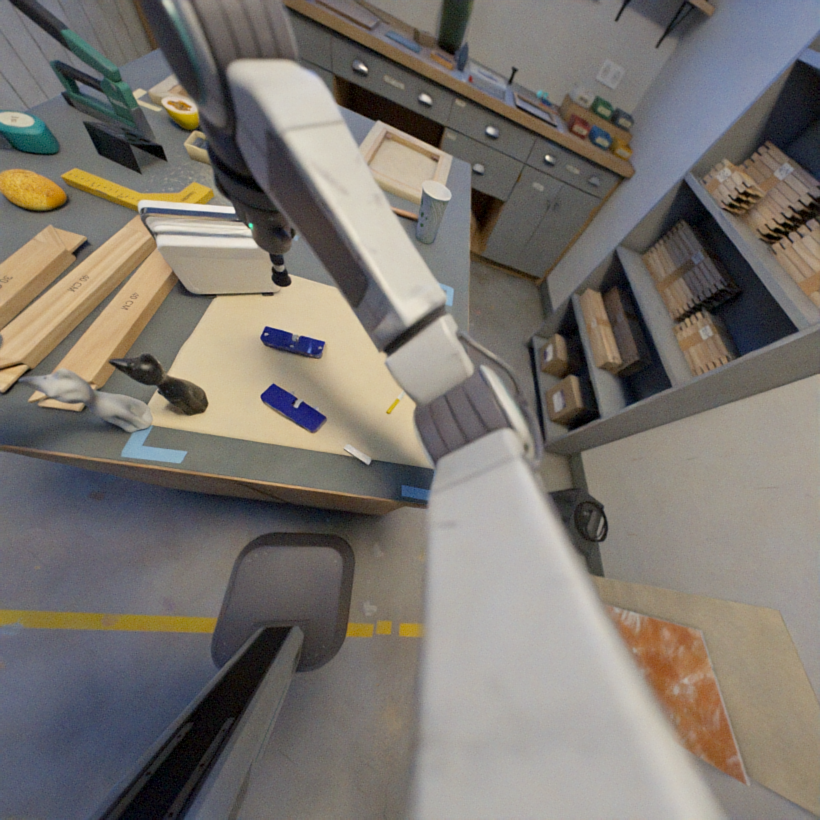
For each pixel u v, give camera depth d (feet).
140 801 0.897
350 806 2.759
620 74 5.294
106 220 1.478
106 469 2.110
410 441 1.438
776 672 2.461
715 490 3.188
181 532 3.287
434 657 0.253
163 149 1.741
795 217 2.805
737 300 3.309
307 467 1.239
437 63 4.508
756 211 3.000
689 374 3.226
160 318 1.335
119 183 1.608
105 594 2.891
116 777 2.438
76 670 2.625
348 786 2.812
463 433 0.593
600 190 5.701
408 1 4.824
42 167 1.503
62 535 2.985
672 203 3.741
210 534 3.359
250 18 0.438
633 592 3.636
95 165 1.613
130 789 0.936
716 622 2.876
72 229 1.399
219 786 0.978
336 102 5.010
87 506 3.143
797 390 2.716
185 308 1.395
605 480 4.640
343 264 0.583
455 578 0.305
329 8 4.063
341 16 4.103
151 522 3.246
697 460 3.416
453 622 0.268
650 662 3.243
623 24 4.810
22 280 1.171
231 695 1.469
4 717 2.402
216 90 0.469
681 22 4.734
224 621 2.450
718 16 4.278
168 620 2.943
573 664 0.190
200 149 1.819
